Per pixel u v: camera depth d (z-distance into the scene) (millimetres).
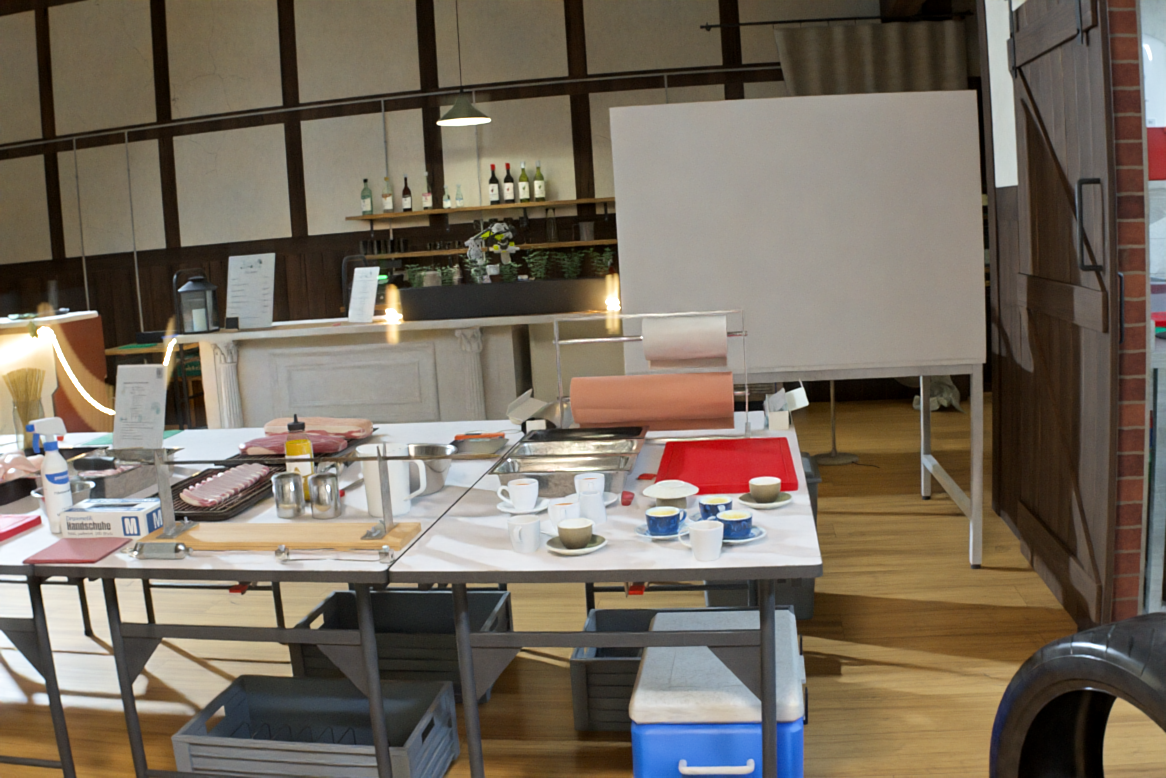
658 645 2116
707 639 2100
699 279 3976
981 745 2658
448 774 2729
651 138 3921
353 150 8164
